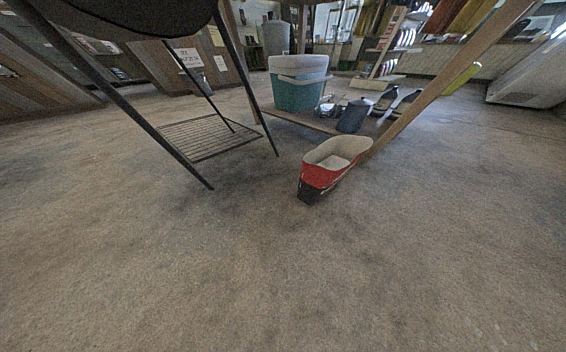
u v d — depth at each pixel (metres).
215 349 0.301
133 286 0.380
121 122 1.193
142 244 0.460
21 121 1.201
